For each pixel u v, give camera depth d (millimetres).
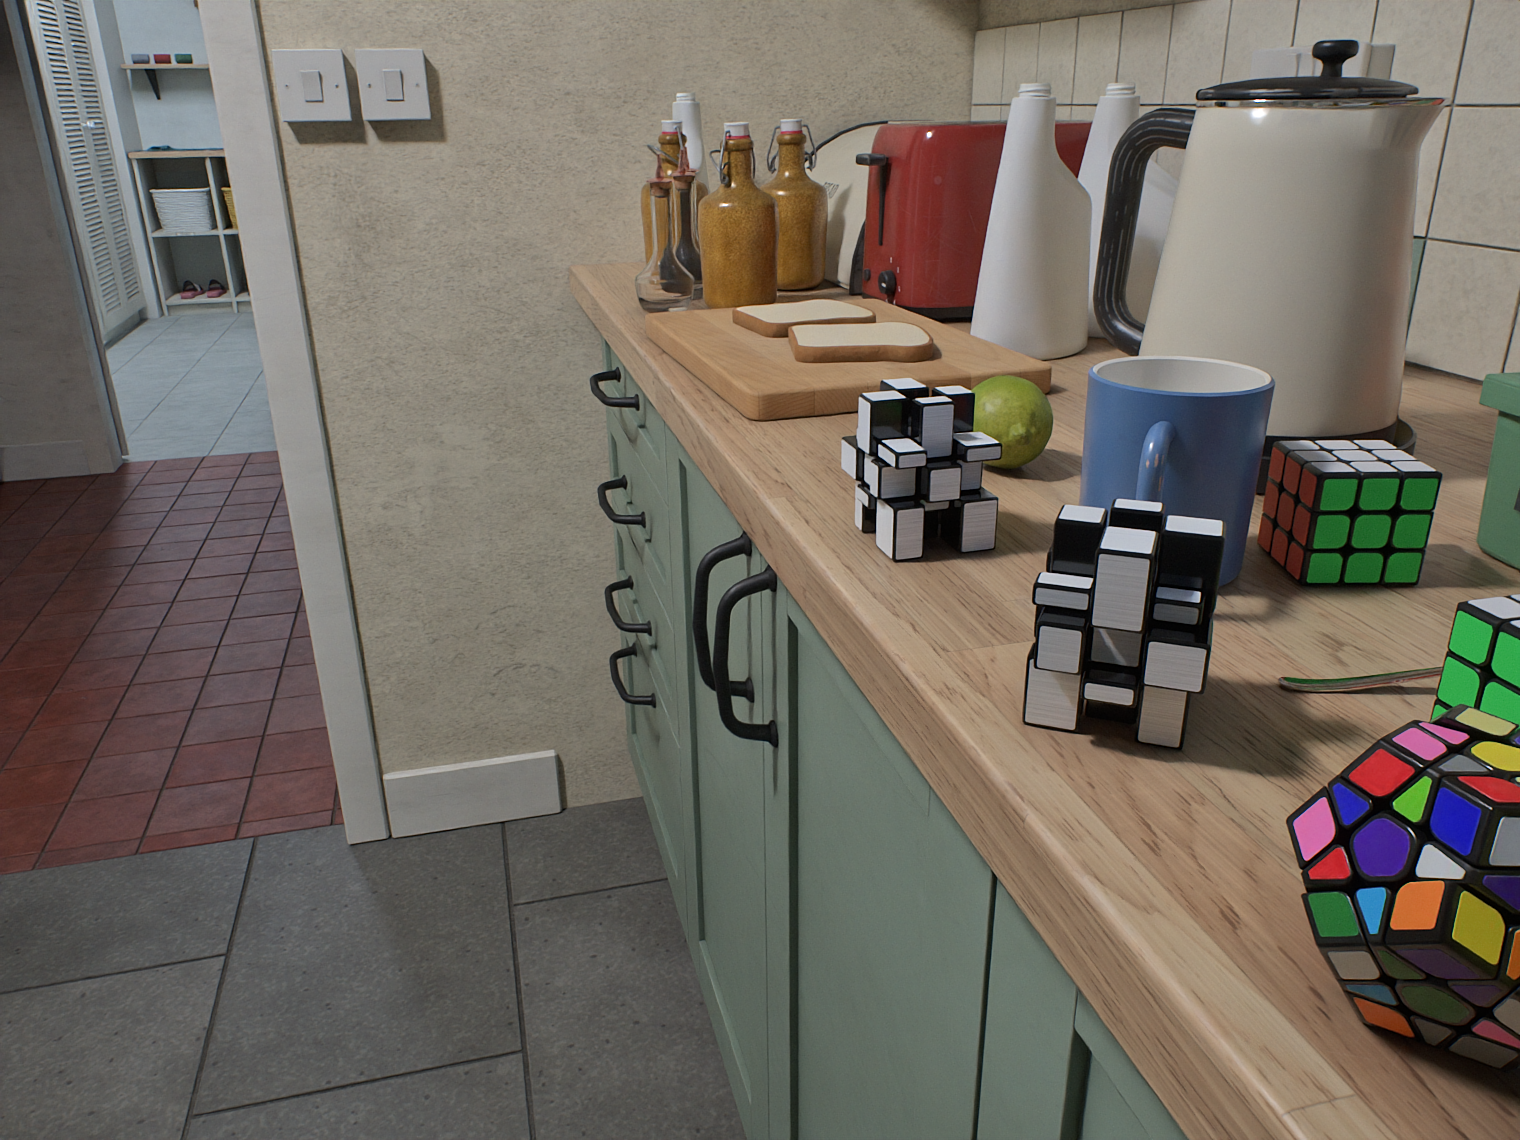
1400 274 650
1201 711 437
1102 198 1080
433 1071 1457
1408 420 818
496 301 1659
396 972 1624
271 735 2240
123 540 3262
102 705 2362
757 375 879
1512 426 550
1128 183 770
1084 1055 451
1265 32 1103
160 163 6778
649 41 1585
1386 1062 278
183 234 6595
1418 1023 275
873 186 1222
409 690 1843
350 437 1677
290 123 1512
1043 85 953
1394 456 545
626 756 1989
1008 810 390
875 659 509
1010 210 976
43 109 3586
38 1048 1502
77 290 3704
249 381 5128
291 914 1743
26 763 2156
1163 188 1054
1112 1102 436
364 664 1809
